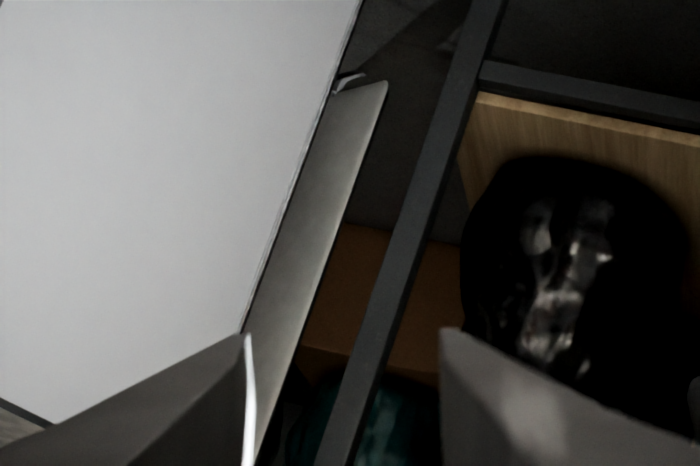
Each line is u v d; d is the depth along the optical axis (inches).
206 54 80.49
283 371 82.87
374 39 108.41
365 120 88.15
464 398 6.31
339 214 85.76
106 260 76.33
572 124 92.58
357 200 133.08
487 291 94.82
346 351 133.09
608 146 93.58
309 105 83.79
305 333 134.56
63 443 5.63
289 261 87.26
